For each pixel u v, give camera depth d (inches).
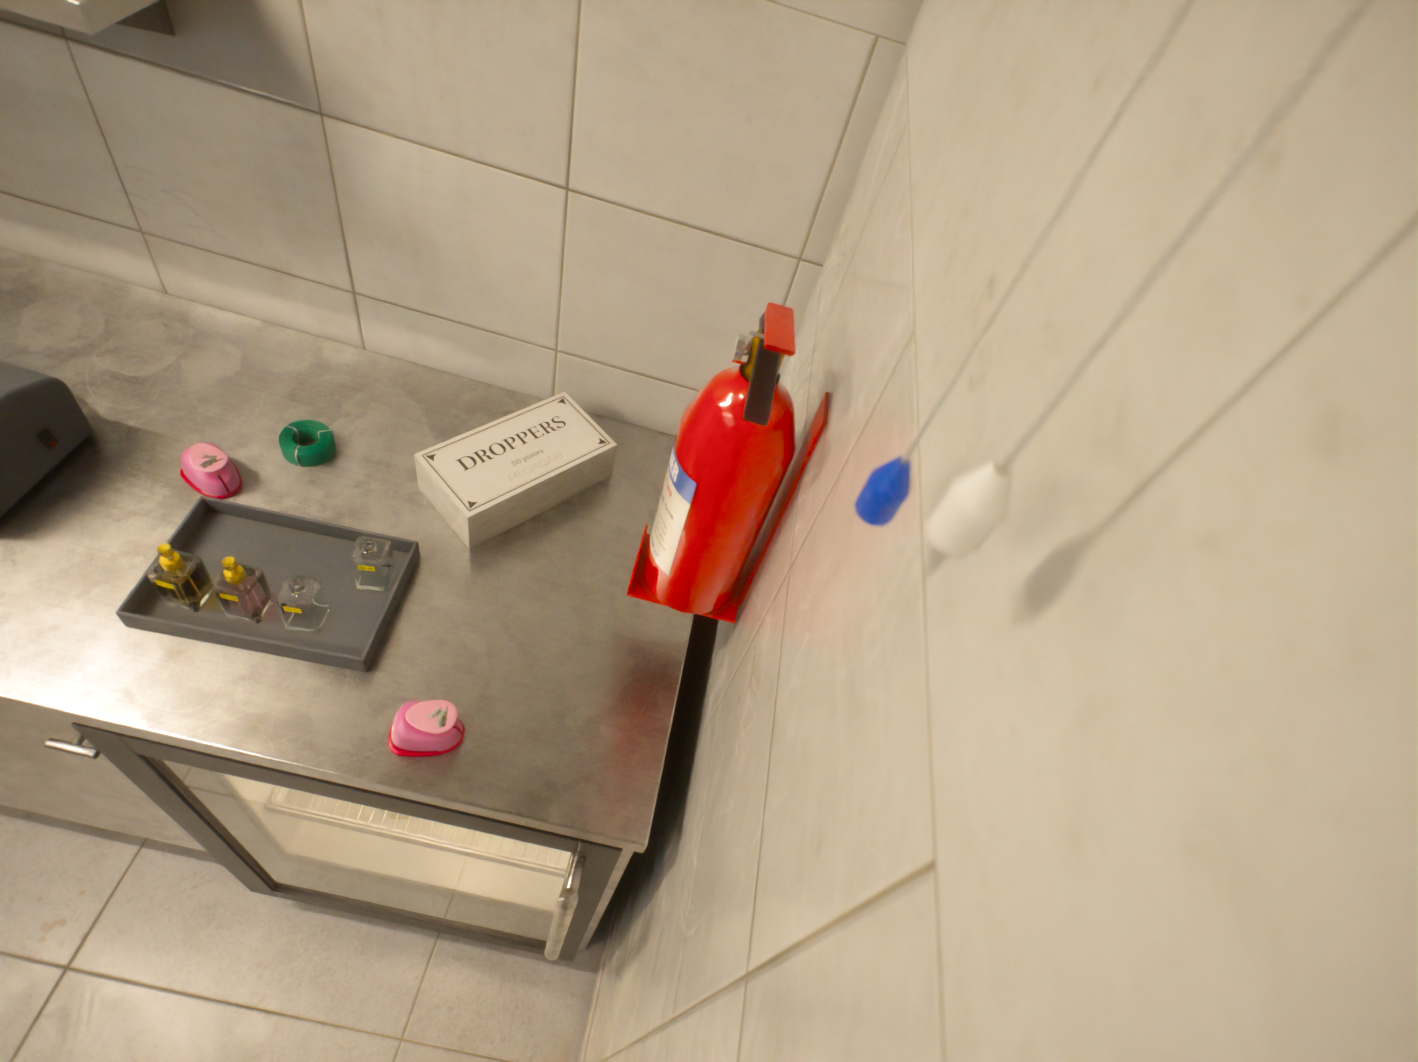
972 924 8.52
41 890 54.47
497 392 45.89
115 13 26.73
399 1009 54.87
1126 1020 5.99
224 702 31.44
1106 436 8.40
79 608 32.48
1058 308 10.41
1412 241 5.30
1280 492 5.85
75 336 41.35
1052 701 8.09
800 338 38.09
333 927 57.00
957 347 14.09
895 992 9.91
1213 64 8.30
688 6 29.61
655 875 39.56
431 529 38.83
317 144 36.34
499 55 32.03
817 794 15.41
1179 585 6.66
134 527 35.31
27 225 42.74
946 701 10.61
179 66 34.55
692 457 25.98
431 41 32.05
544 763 32.78
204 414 40.09
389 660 34.08
